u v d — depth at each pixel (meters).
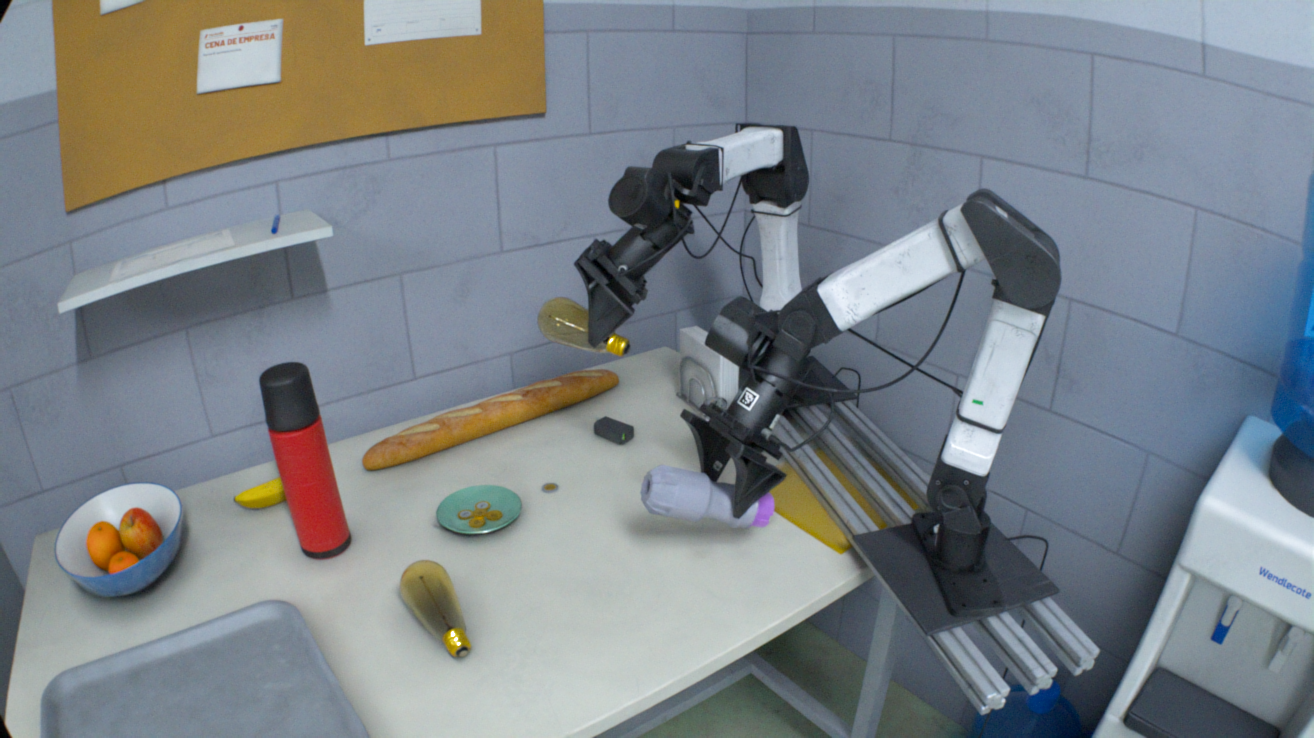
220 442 1.127
